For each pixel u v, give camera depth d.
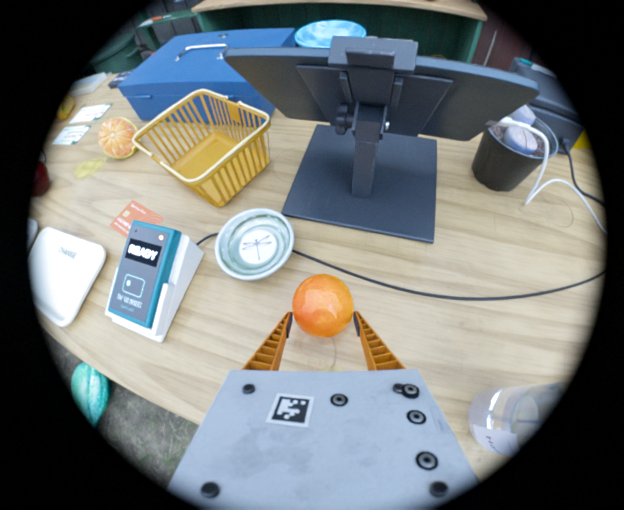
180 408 0.238
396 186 0.343
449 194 0.341
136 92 0.423
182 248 0.284
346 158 0.375
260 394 0.113
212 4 1.162
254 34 0.456
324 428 0.094
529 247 0.294
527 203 0.325
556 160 0.361
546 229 0.304
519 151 0.274
